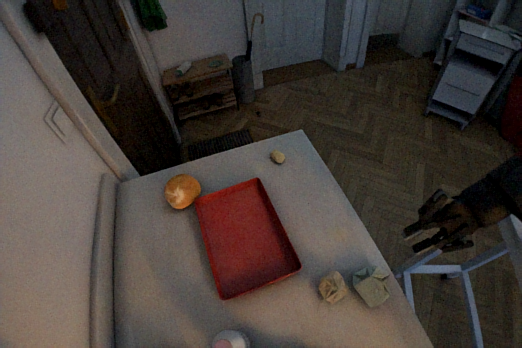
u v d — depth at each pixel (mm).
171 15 1726
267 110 2274
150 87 1546
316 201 579
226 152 714
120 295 463
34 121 390
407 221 1417
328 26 2471
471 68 1512
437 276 1169
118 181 723
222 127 2171
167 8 1674
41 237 339
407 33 2782
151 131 1301
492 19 1687
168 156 1561
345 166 1756
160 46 1888
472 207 299
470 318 853
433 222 341
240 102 2402
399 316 391
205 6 1757
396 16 2663
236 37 2047
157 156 1304
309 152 684
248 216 568
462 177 1574
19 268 272
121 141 835
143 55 1474
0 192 277
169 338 405
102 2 911
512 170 265
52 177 413
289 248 504
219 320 425
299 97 2372
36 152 381
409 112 2103
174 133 1969
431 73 2563
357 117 2105
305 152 686
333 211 557
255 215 568
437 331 987
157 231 563
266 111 2265
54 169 425
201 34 1929
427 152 1767
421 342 353
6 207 282
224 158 699
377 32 2786
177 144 2029
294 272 447
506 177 269
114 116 823
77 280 393
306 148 695
